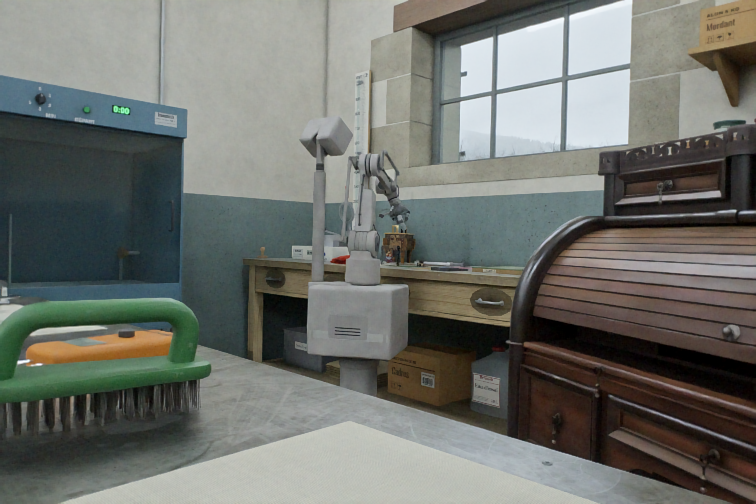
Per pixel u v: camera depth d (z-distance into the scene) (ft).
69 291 8.407
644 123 8.797
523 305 4.748
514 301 4.798
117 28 10.775
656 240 4.104
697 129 8.281
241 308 12.740
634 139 8.902
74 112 8.301
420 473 0.897
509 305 7.886
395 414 1.445
